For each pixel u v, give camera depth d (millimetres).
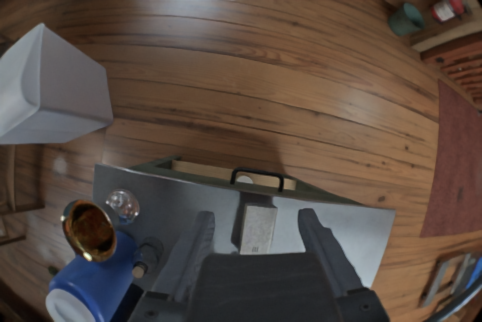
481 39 545
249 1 1137
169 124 1140
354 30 1195
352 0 1186
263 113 1174
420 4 938
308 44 1176
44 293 1103
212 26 1130
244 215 377
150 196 382
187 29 1121
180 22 1115
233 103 1160
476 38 598
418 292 1364
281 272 55
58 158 1091
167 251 388
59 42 611
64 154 1095
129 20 1087
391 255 1293
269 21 1153
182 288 93
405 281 1330
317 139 1203
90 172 1114
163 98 1131
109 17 1073
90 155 1111
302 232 156
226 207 393
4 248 1052
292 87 1180
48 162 1085
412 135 1260
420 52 1248
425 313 1418
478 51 667
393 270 1305
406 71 1239
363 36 1201
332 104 1202
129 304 319
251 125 1172
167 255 389
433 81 1267
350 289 82
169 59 1122
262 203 397
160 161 756
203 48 1134
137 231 382
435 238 1338
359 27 1197
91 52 1078
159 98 1129
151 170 447
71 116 716
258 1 1141
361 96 1215
